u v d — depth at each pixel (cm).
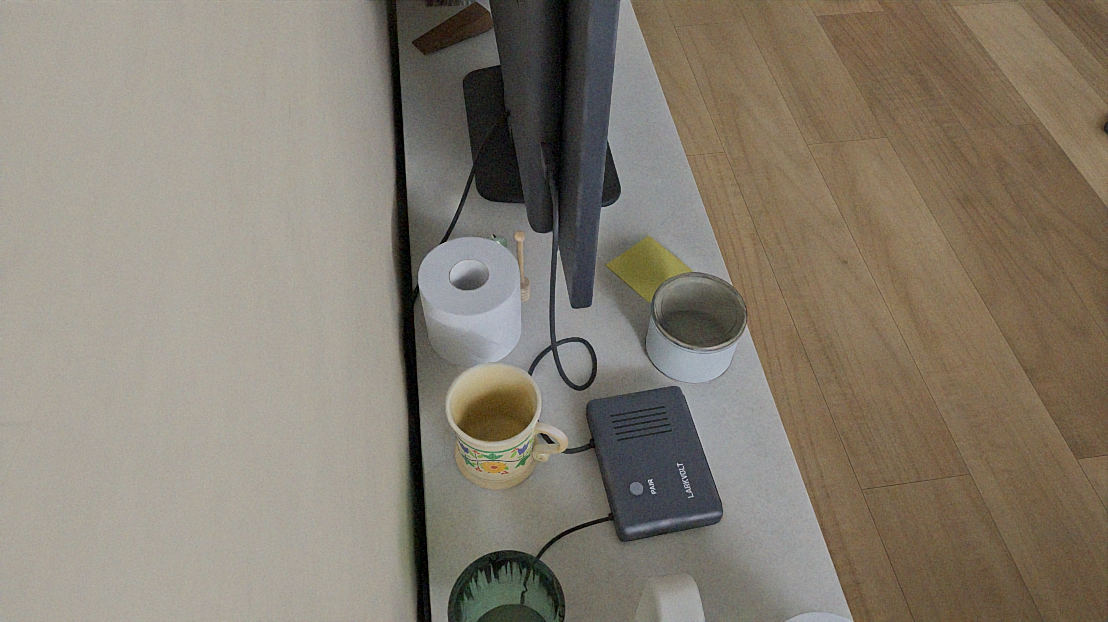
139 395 19.2
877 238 163.7
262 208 33.1
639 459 79.2
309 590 33.9
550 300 78.6
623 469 78.5
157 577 19.0
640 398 83.4
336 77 60.0
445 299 82.3
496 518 78.6
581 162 69.2
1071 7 215.2
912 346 147.8
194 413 22.7
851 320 151.1
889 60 199.5
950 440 136.3
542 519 78.6
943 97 191.3
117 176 19.3
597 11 57.4
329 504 40.1
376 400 62.5
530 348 90.6
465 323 82.2
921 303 153.9
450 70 120.3
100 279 17.8
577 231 76.3
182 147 24.1
